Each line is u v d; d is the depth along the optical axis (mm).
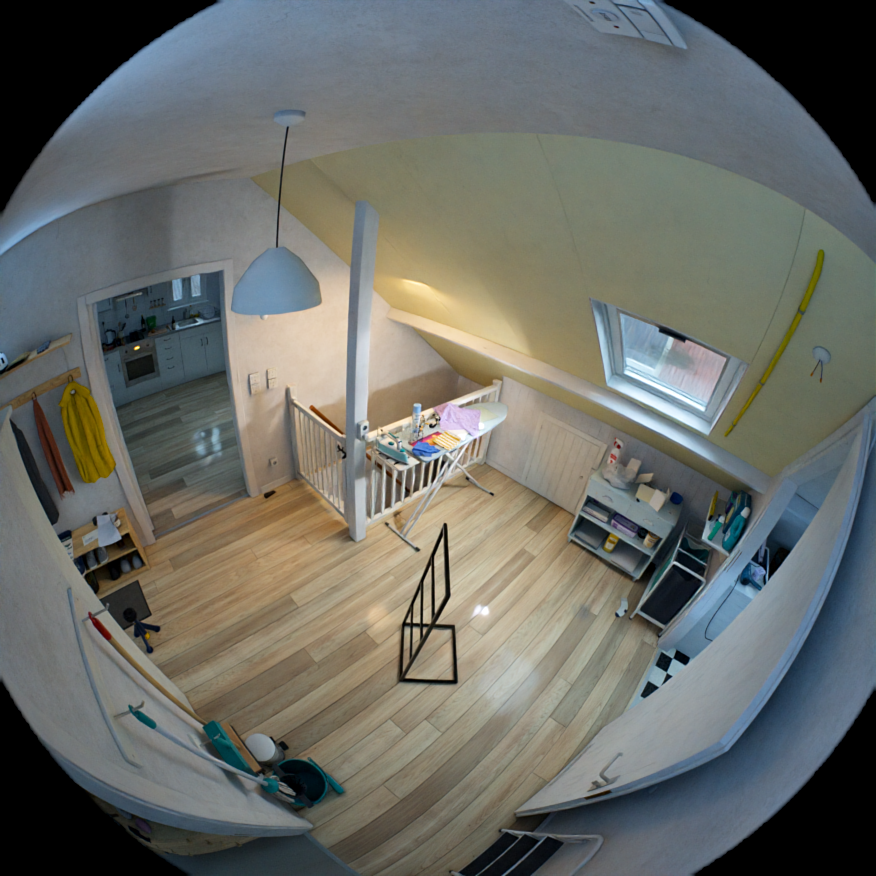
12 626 177
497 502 3667
